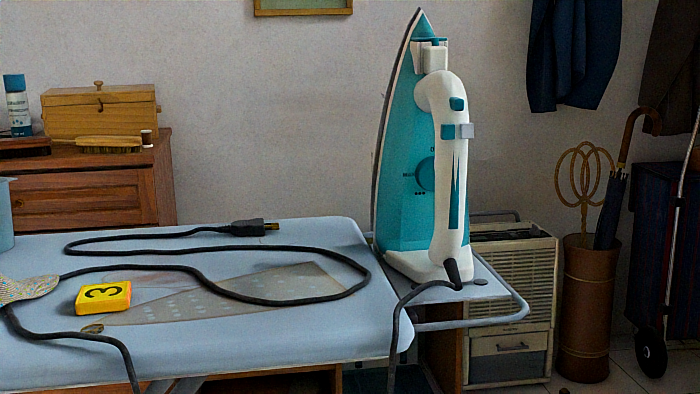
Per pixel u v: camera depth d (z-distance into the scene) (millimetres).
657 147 2347
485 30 2151
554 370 2279
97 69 2008
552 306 2111
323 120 2148
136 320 627
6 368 551
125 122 1839
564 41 2043
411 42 740
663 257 2161
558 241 2054
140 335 597
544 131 2269
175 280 721
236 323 616
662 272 2174
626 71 2257
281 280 715
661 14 2139
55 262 783
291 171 2175
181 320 624
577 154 2309
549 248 2062
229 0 2013
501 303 2080
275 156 2155
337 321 616
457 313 1958
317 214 2226
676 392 2133
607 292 2121
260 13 2020
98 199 1672
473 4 2123
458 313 1958
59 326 618
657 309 2209
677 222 2092
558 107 2254
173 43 2020
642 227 2267
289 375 2193
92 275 741
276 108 2116
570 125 2277
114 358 563
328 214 2232
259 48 2061
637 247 2306
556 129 2274
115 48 2000
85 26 1972
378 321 614
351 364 2245
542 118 2256
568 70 2064
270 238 852
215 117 2095
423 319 2385
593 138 2302
